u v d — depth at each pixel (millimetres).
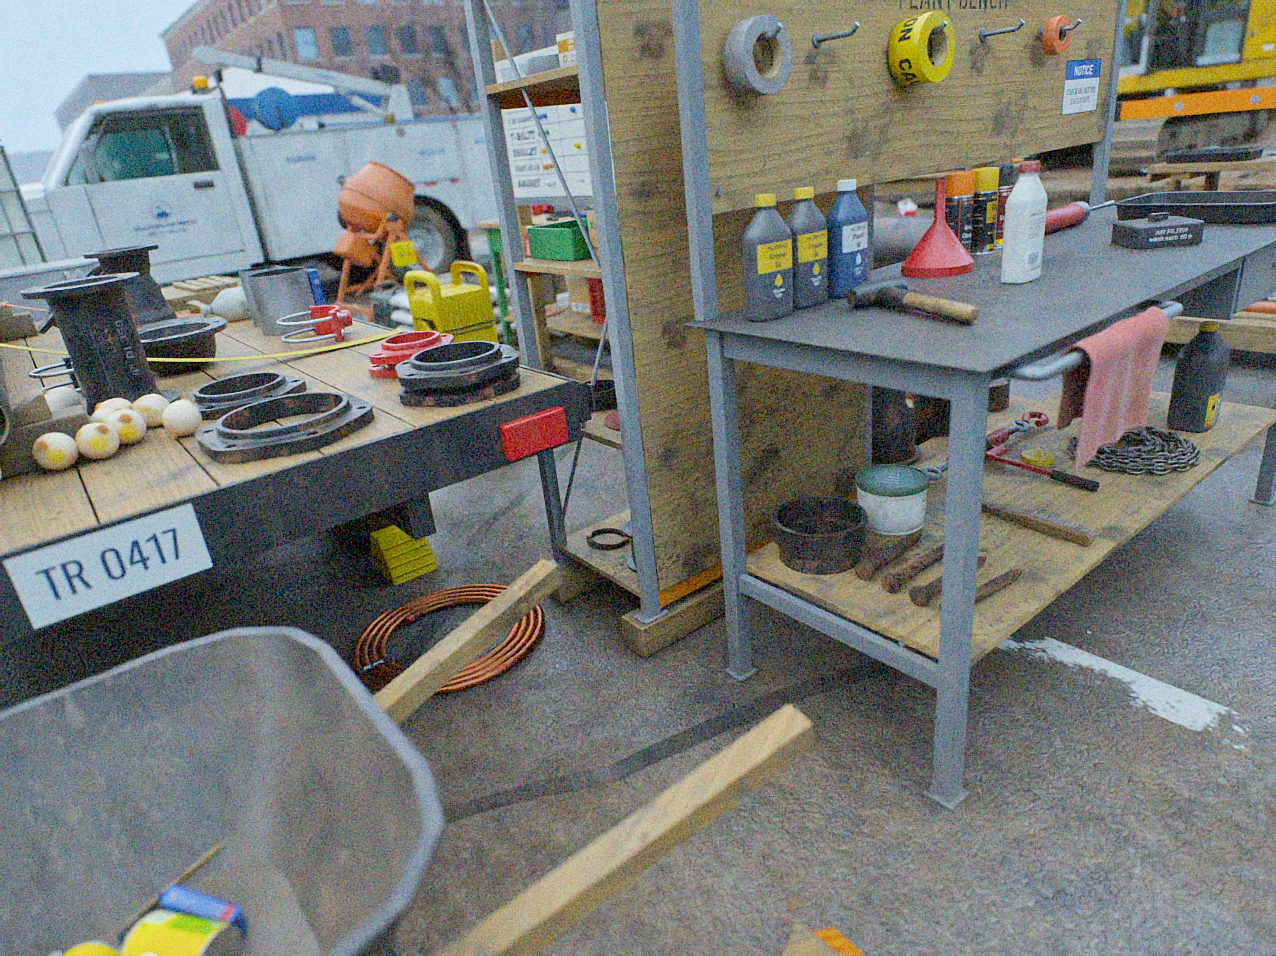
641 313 1767
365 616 2371
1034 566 1695
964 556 1306
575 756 1737
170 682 1120
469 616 2311
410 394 1710
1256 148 4030
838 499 1858
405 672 1314
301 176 7543
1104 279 1600
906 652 1500
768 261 1521
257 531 1426
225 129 7238
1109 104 2428
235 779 1130
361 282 9404
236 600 2544
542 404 1732
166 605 2562
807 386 2179
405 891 714
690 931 1328
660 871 1443
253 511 1413
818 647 2005
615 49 1569
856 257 1673
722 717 1802
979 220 1972
